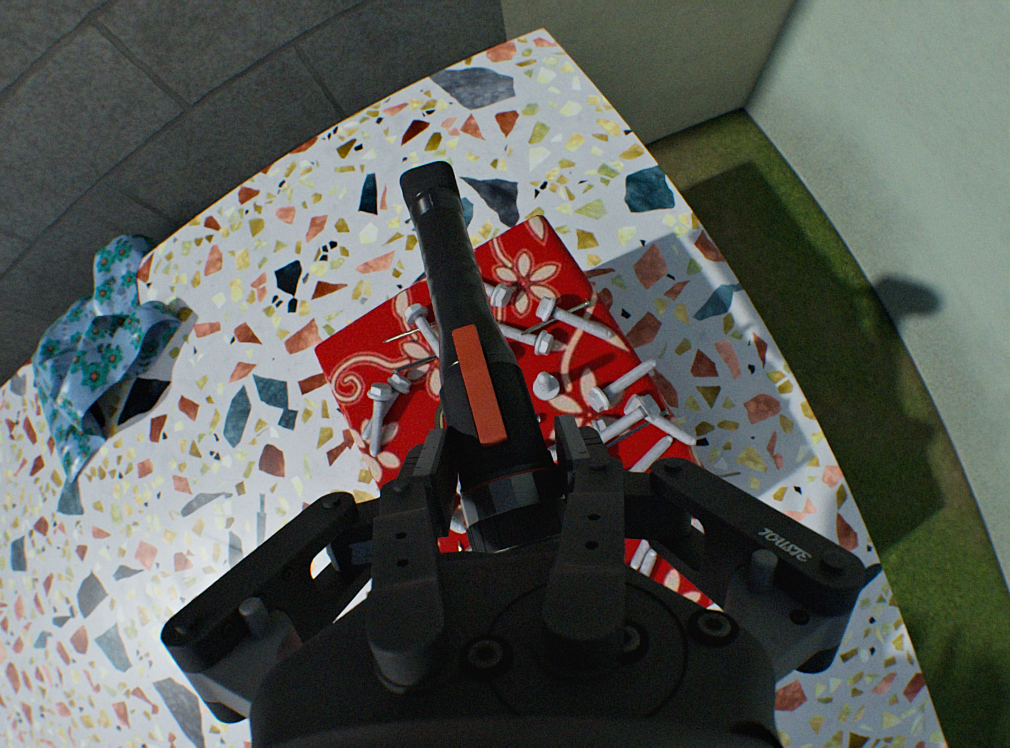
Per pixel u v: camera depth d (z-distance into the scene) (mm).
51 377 477
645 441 283
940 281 909
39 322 702
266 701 54
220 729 445
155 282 551
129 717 459
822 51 883
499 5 642
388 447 301
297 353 504
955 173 730
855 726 369
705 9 810
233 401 506
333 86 656
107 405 532
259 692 56
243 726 443
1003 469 898
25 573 514
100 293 537
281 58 556
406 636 57
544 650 61
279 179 548
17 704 482
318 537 96
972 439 985
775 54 1033
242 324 520
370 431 298
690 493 97
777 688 391
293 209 537
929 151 766
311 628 91
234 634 71
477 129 524
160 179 624
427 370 306
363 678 59
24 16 302
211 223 553
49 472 532
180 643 62
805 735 376
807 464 425
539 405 294
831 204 1173
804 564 68
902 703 365
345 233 521
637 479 115
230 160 680
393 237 512
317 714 52
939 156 748
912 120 765
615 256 480
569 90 520
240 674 65
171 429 512
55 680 480
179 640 63
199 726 448
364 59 635
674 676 54
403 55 663
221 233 547
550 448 283
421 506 105
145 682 465
